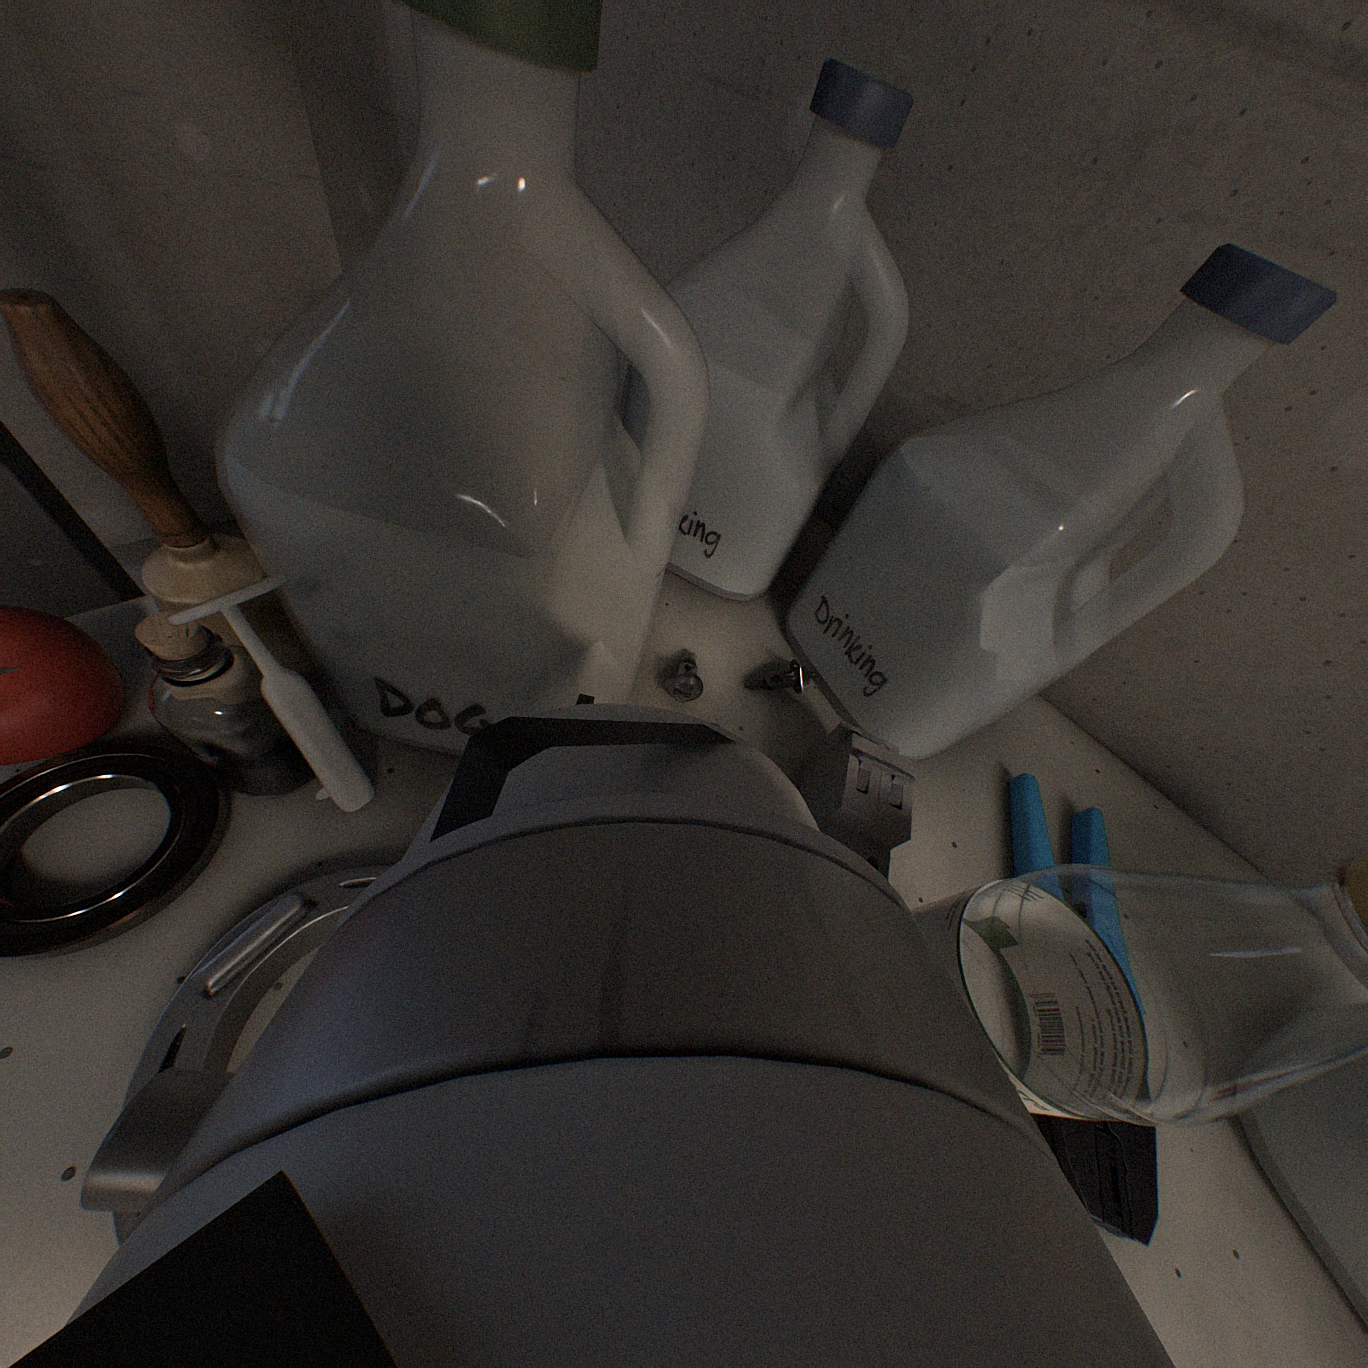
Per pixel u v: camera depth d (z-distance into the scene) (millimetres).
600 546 212
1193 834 379
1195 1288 218
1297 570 309
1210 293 195
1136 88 271
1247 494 309
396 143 716
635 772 75
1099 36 271
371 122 734
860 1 328
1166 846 364
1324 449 282
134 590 533
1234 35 245
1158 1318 208
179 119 762
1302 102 240
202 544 218
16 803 195
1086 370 333
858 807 235
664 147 458
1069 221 309
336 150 830
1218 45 249
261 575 238
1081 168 296
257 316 975
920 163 344
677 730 84
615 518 228
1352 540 289
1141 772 420
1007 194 322
